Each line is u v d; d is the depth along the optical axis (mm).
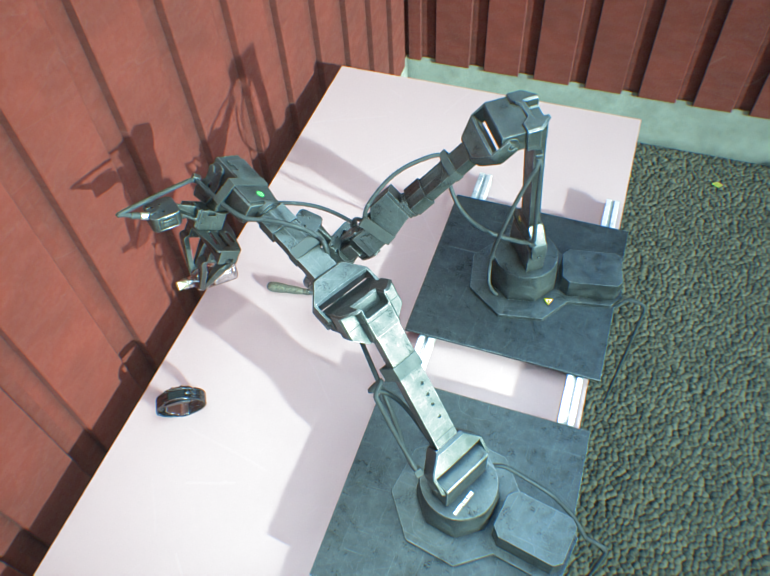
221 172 1068
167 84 1359
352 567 1122
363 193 1659
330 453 1277
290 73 1833
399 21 2639
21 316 1101
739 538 1924
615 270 1381
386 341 968
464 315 1398
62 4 1056
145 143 1304
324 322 998
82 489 1373
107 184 1227
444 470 1042
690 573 1876
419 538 1136
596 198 1617
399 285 1495
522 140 1072
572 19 2525
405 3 2718
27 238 1074
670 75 2571
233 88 1606
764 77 2481
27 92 1007
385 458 1228
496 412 1271
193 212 1105
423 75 2946
